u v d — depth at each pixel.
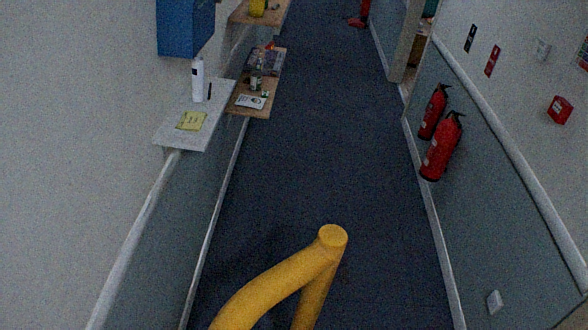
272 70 2.419
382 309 1.945
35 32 0.433
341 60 4.672
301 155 2.938
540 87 1.481
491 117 1.886
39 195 0.506
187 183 1.480
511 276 1.504
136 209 0.952
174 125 1.068
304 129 3.242
